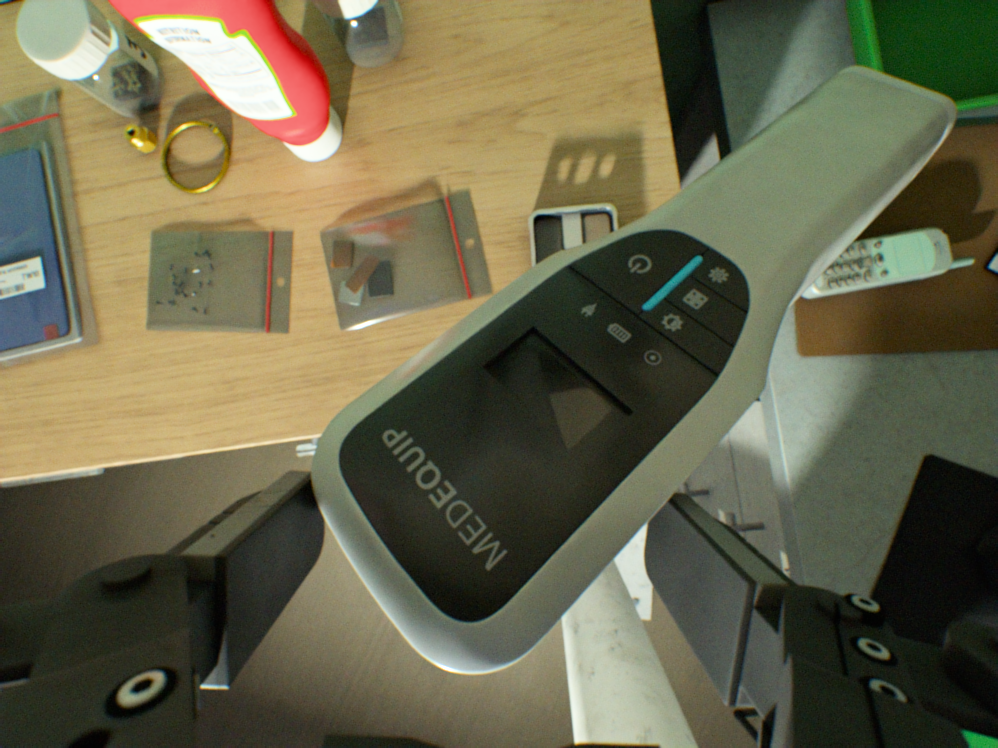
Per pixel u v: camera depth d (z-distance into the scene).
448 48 0.314
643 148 0.299
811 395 0.427
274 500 0.079
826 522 0.422
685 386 0.089
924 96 0.131
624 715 0.459
